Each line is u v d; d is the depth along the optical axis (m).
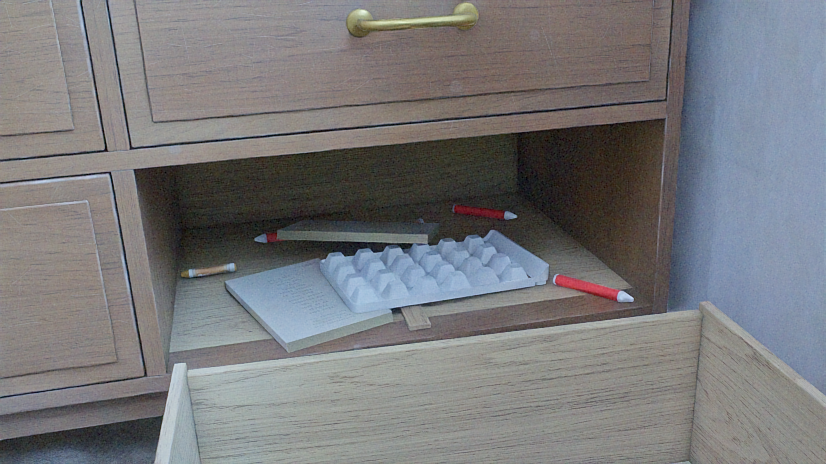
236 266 1.082
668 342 0.822
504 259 1.010
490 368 0.796
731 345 0.771
